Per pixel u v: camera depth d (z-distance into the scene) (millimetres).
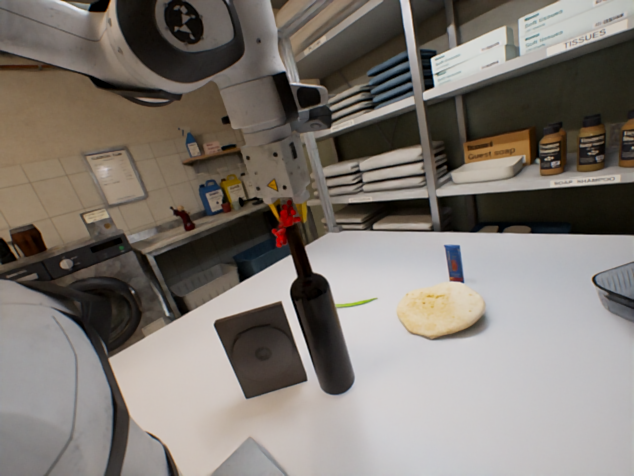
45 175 1839
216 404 571
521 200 1307
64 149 1903
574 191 1159
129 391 688
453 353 532
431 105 1427
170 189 2360
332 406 494
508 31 853
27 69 1766
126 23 222
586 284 611
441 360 524
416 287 785
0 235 1694
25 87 1764
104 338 202
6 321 144
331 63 1552
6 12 241
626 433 342
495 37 852
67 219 1924
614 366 424
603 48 939
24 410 101
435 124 1449
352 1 1100
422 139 1090
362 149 1831
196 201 2510
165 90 280
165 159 2324
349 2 1110
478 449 370
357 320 714
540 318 555
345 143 1911
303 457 422
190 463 462
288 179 366
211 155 2385
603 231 1142
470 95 1290
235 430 500
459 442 384
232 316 516
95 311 197
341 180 1564
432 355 541
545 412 390
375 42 1411
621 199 1069
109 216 1571
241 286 1145
